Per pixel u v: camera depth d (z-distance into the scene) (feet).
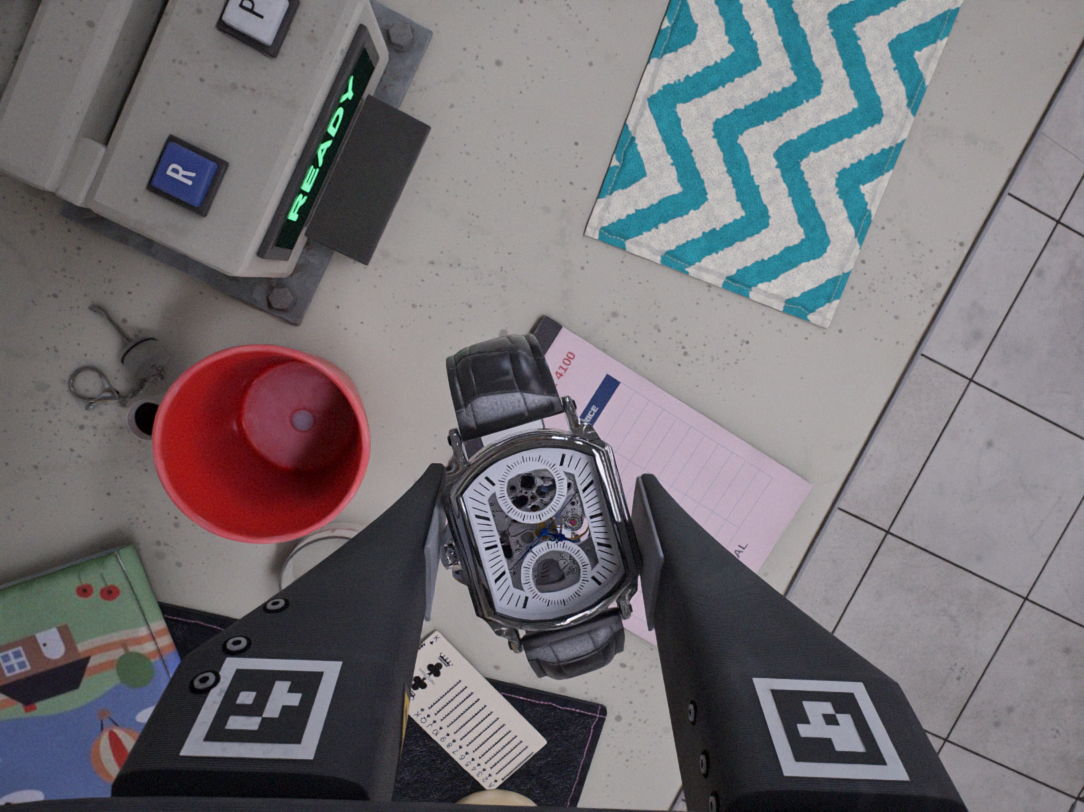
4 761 1.591
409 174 1.511
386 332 1.631
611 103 1.607
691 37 1.595
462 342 1.648
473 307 1.640
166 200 1.201
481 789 1.780
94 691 1.582
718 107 1.620
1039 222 4.802
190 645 1.672
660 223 1.642
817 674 0.423
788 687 0.412
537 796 1.795
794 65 1.622
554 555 0.587
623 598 0.594
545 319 1.627
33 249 1.546
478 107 1.584
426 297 1.628
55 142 1.148
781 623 0.464
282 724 0.370
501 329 1.651
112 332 1.581
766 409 1.729
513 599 0.583
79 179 1.186
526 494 0.580
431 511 0.571
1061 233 4.824
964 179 1.697
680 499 1.712
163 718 0.373
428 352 1.644
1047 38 1.670
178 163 1.165
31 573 1.634
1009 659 5.206
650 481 0.633
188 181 1.168
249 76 1.187
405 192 1.595
